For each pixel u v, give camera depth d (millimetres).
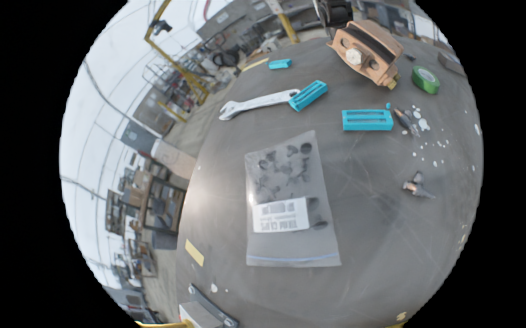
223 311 102
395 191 93
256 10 2531
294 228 110
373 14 1416
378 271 66
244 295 112
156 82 4027
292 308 82
